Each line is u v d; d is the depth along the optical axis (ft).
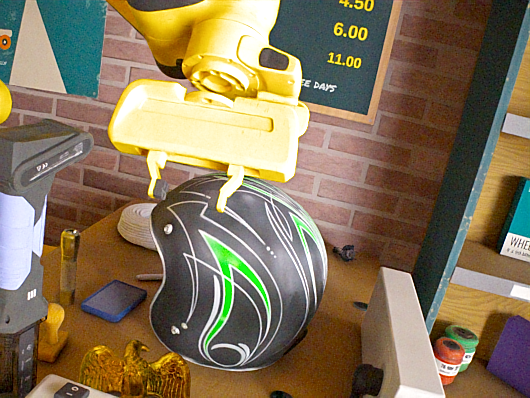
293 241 2.104
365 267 3.856
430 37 3.524
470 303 3.995
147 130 1.655
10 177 1.170
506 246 3.580
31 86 4.494
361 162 3.960
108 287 2.796
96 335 2.400
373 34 3.568
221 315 2.097
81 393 1.378
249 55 1.598
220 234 2.059
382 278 2.606
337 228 4.184
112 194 4.643
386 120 3.799
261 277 2.039
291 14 3.680
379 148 3.888
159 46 1.926
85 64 4.292
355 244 4.179
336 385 2.331
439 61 3.566
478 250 3.599
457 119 3.654
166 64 2.061
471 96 3.393
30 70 4.447
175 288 2.155
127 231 3.476
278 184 4.194
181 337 2.257
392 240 4.088
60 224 4.895
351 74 3.703
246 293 2.047
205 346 2.223
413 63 3.620
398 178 3.912
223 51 1.592
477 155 2.981
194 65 1.686
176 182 4.434
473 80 3.418
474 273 3.094
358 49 3.632
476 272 3.089
